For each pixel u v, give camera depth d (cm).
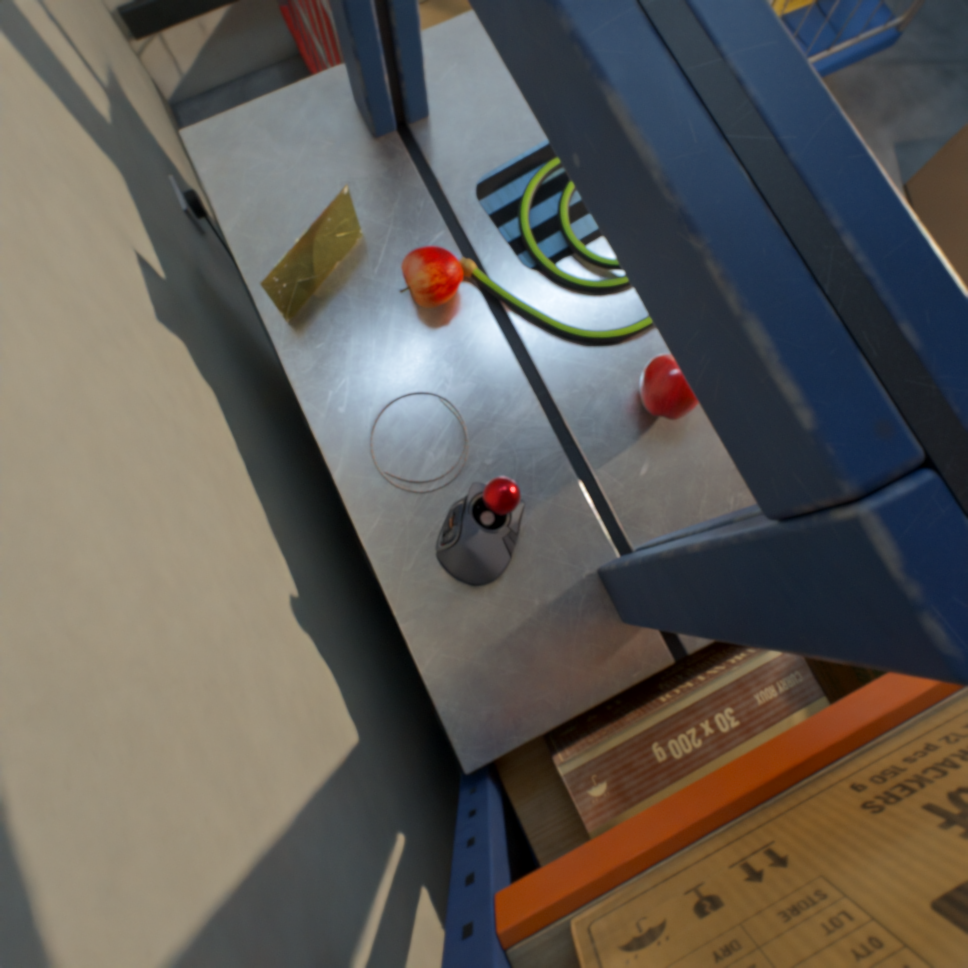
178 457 58.7
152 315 71.3
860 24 160.6
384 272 82.7
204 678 43.9
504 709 72.0
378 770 74.9
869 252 24.7
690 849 40.0
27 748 26.3
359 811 62.0
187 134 86.7
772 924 30.2
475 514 75.6
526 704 72.1
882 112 178.3
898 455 23.1
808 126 25.8
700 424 78.8
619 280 81.0
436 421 78.7
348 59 77.5
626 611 68.7
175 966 28.7
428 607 74.2
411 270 75.3
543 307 81.9
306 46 155.4
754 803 40.7
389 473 77.1
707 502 76.9
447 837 93.8
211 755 40.1
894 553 22.5
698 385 30.0
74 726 29.6
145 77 157.7
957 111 178.5
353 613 102.6
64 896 24.7
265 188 85.1
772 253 24.7
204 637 46.8
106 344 54.5
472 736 71.4
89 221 65.2
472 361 80.3
